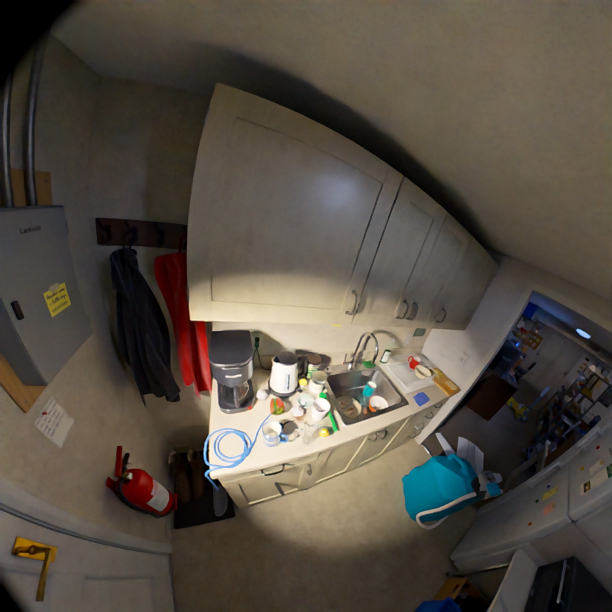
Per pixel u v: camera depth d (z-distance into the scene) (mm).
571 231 444
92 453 274
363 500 1249
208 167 287
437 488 1049
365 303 795
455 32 96
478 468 1765
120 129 195
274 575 621
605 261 432
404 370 1480
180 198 443
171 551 468
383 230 649
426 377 1433
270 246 488
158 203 404
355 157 444
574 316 1729
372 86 260
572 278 809
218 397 712
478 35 88
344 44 157
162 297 572
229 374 602
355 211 557
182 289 551
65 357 202
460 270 1033
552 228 514
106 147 197
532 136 223
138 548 284
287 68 221
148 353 527
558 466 840
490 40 88
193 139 356
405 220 669
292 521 954
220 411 696
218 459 527
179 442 966
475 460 1867
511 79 133
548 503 638
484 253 1080
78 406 263
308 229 518
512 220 660
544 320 3372
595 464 533
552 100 127
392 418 1049
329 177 455
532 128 204
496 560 639
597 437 667
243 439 630
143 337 490
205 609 320
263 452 632
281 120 302
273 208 433
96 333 380
